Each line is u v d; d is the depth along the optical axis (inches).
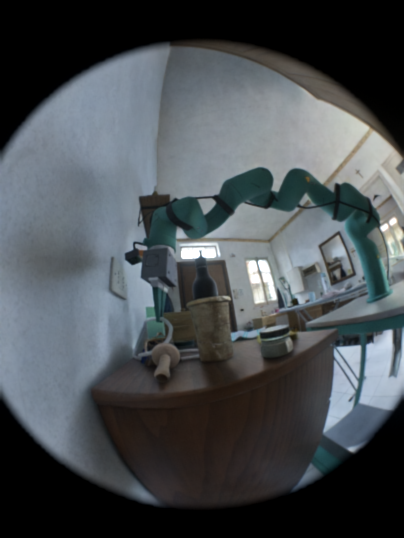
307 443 3.90
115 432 3.46
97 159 6.14
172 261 14.02
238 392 5.44
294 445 3.99
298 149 46.73
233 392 5.41
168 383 6.16
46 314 3.22
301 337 10.12
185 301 109.42
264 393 5.82
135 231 22.18
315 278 91.18
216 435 4.50
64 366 3.38
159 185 70.26
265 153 53.67
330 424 11.21
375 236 82.84
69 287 5.18
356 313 9.10
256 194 14.57
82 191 5.60
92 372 5.43
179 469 2.85
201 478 2.47
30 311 2.33
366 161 24.43
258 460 3.50
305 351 6.78
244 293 121.38
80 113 2.00
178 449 3.75
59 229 4.21
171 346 8.98
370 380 14.08
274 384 6.07
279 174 66.79
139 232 25.81
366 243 9.96
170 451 3.60
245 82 16.93
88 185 6.10
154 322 18.38
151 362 9.76
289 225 113.55
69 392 2.88
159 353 8.62
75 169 4.22
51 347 3.01
